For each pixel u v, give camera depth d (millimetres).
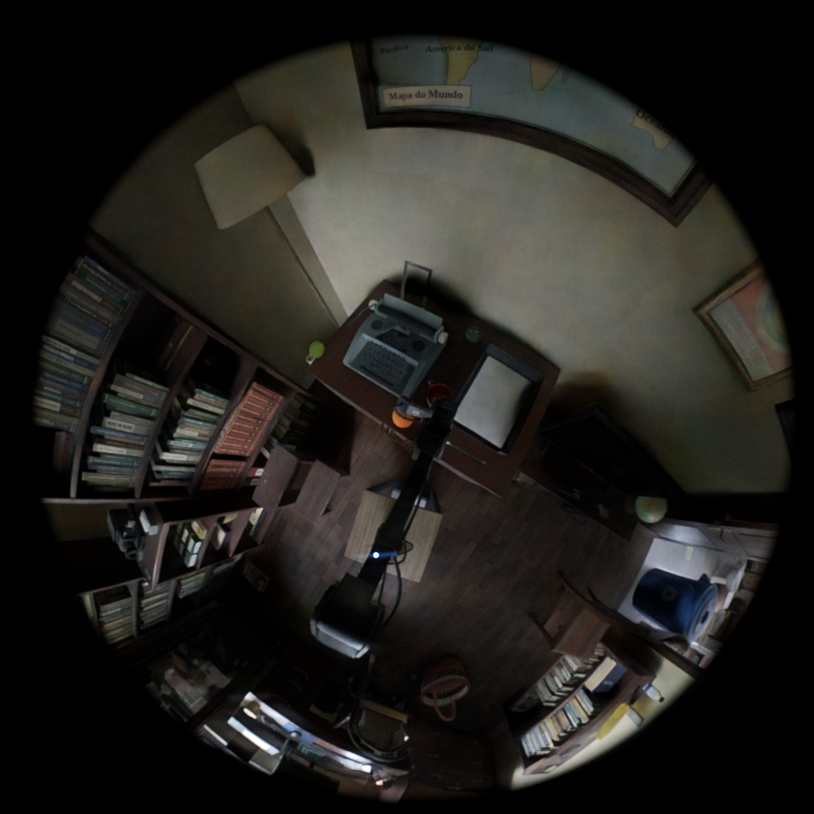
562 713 488
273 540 1433
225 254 578
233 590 1314
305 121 251
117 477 330
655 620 689
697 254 140
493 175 311
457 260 641
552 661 982
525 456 1003
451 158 310
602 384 687
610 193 194
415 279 854
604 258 330
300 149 363
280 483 1043
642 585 1020
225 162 207
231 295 728
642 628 395
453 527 1403
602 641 779
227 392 791
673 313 283
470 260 612
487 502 1426
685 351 315
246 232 591
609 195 199
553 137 154
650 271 262
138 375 354
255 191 326
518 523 1374
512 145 219
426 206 488
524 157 233
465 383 722
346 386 816
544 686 819
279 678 722
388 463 1531
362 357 815
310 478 1289
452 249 607
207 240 468
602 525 887
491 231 469
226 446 864
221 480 906
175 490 632
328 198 581
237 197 312
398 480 1500
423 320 729
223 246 546
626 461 616
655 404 533
